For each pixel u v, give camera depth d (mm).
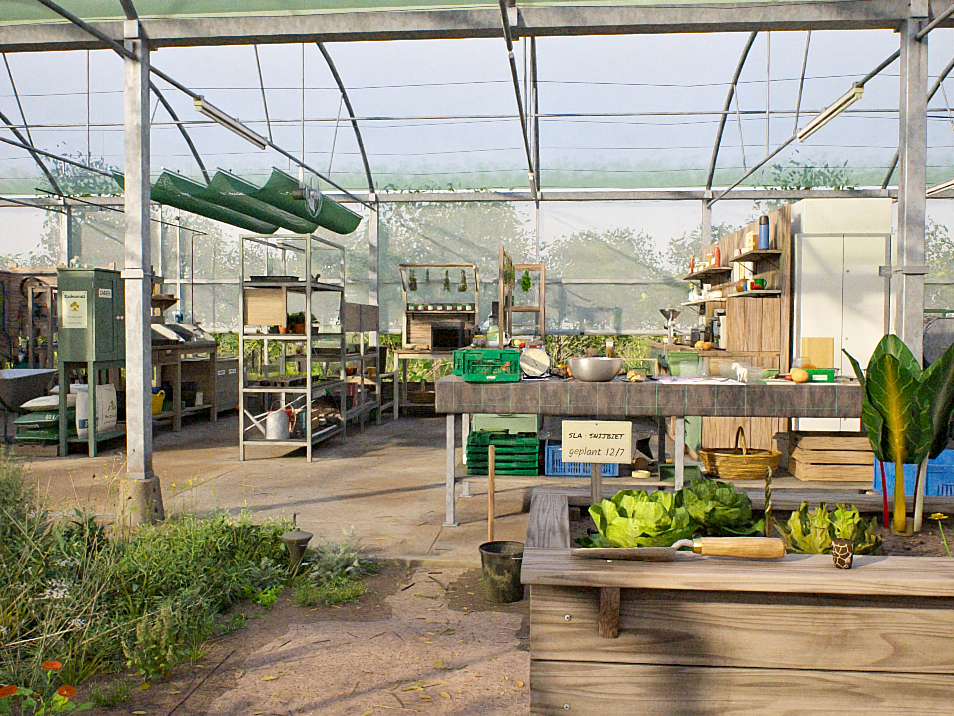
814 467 4681
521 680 2632
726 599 1310
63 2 4560
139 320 4624
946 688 1284
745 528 1677
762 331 6498
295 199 7620
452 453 4690
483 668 2724
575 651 1334
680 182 10167
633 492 1529
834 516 1518
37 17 4643
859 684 1295
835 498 1791
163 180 7206
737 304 6509
